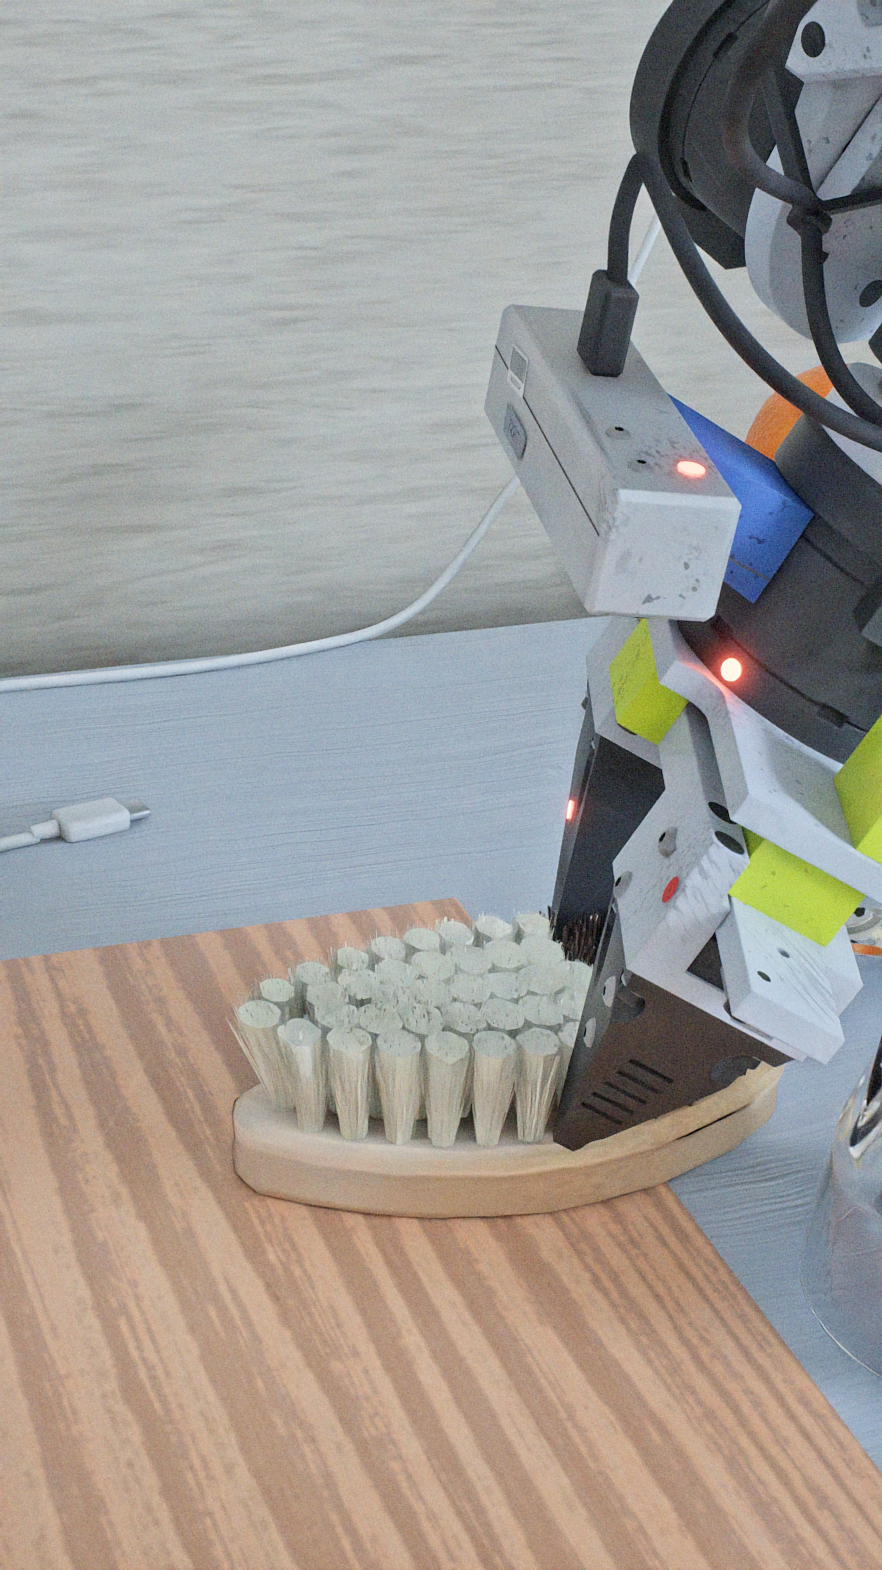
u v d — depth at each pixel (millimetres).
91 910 662
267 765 742
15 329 867
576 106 903
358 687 794
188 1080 591
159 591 929
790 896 475
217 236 878
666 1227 549
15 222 851
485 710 783
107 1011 616
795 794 478
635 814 580
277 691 788
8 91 831
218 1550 457
